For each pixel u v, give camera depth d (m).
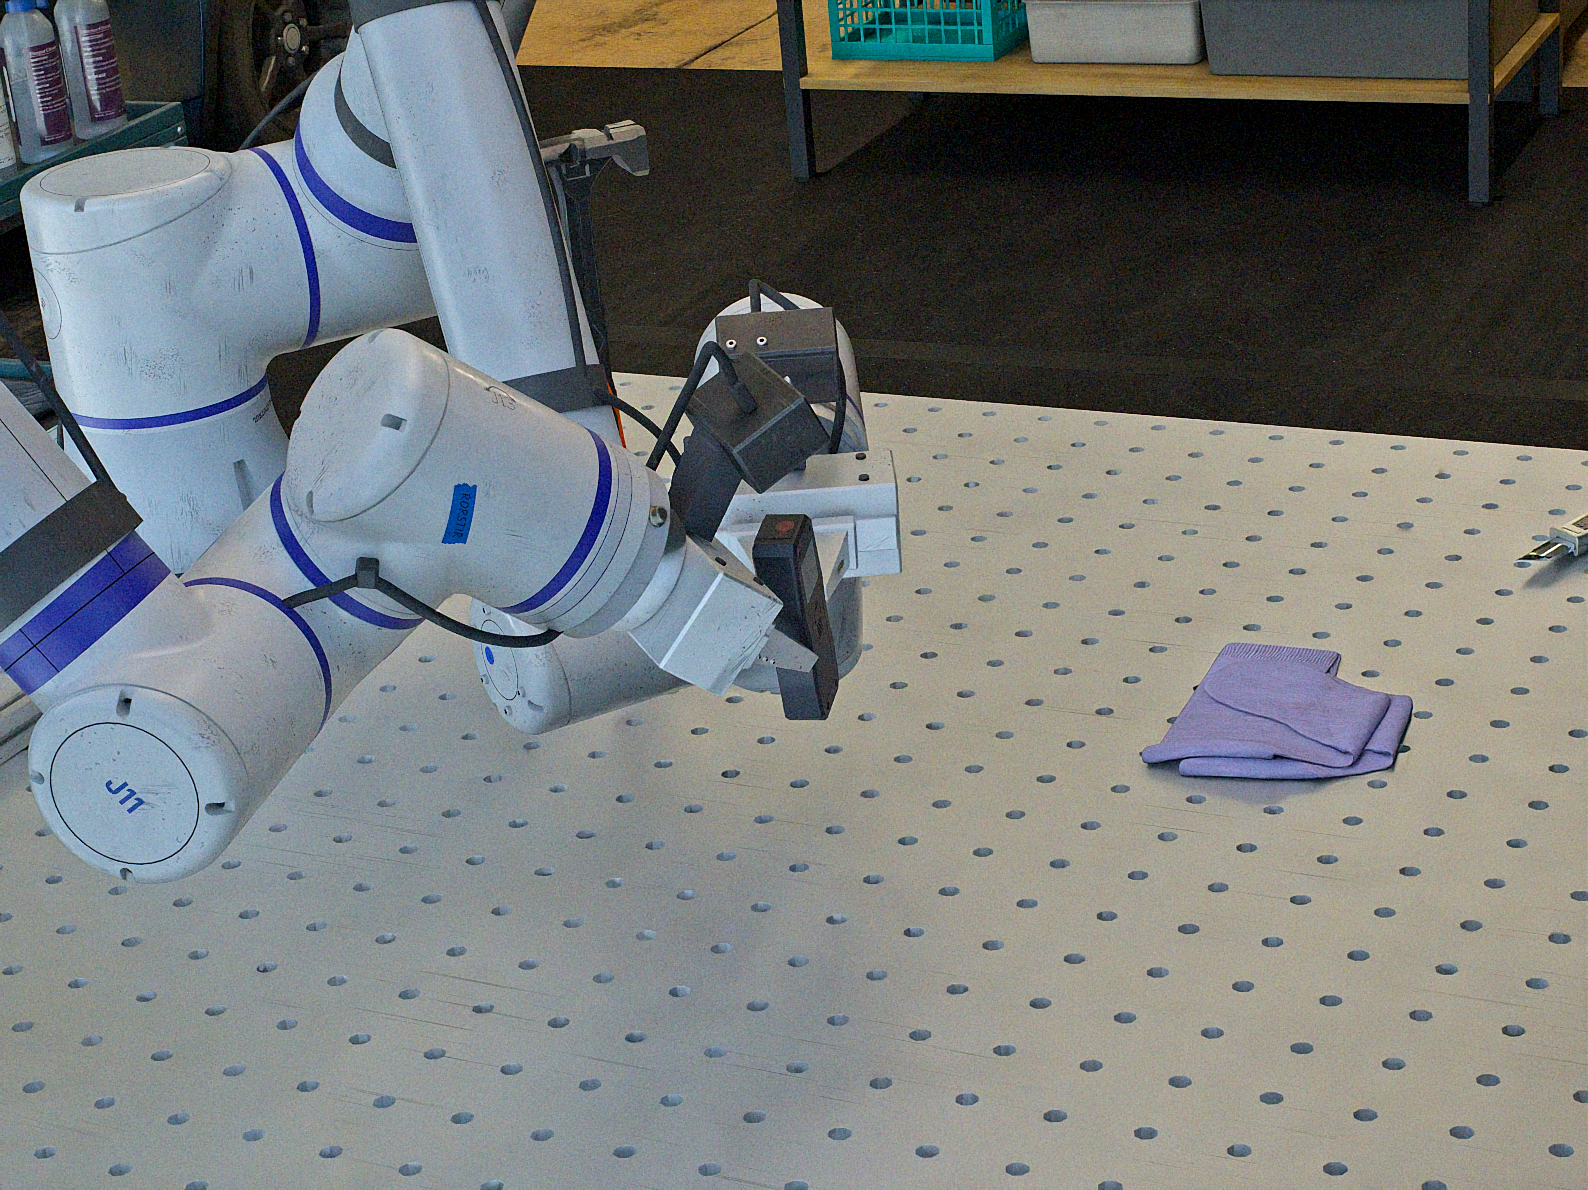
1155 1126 1.593
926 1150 1.597
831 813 1.948
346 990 1.796
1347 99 5.841
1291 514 2.335
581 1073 1.689
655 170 6.575
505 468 1.458
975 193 6.199
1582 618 2.118
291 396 5.401
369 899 1.896
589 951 1.813
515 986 1.783
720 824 1.948
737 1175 1.585
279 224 2.306
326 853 1.958
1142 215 5.958
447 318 1.847
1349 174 6.091
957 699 2.086
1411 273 5.486
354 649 1.496
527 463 1.466
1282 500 2.363
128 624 1.382
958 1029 1.697
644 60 7.543
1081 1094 1.626
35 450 1.384
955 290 5.626
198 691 1.369
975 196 6.179
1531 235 5.628
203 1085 1.712
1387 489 2.365
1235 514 2.345
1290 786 1.927
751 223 6.142
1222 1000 1.701
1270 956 1.739
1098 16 6.141
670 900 1.861
